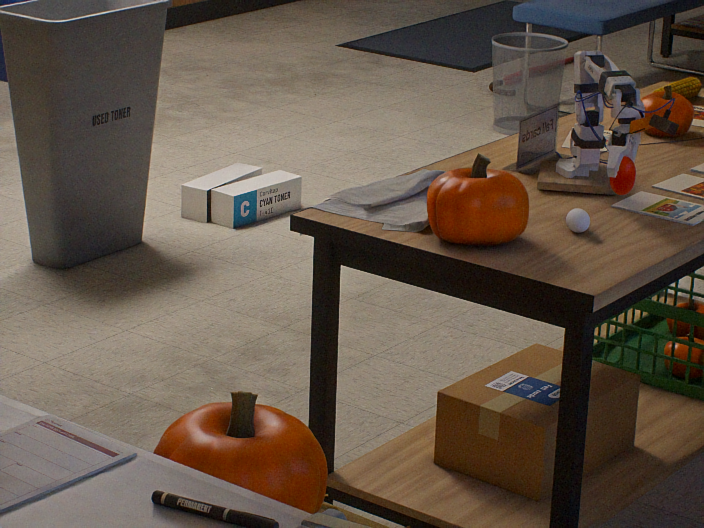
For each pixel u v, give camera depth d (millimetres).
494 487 3625
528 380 3732
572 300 3144
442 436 3687
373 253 3386
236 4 8911
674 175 3822
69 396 4519
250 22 8769
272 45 8311
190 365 4733
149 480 1857
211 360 4769
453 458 3682
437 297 5272
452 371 4753
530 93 6887
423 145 6802
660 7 7327
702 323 4021
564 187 3669
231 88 7527
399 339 4953
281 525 1774
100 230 5463
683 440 3865
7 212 5882
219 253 5572
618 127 3516
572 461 3267
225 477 2989
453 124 7102
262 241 5693
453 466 3687
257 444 3034
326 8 9146
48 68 5127
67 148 5241
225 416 3143
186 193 5856
